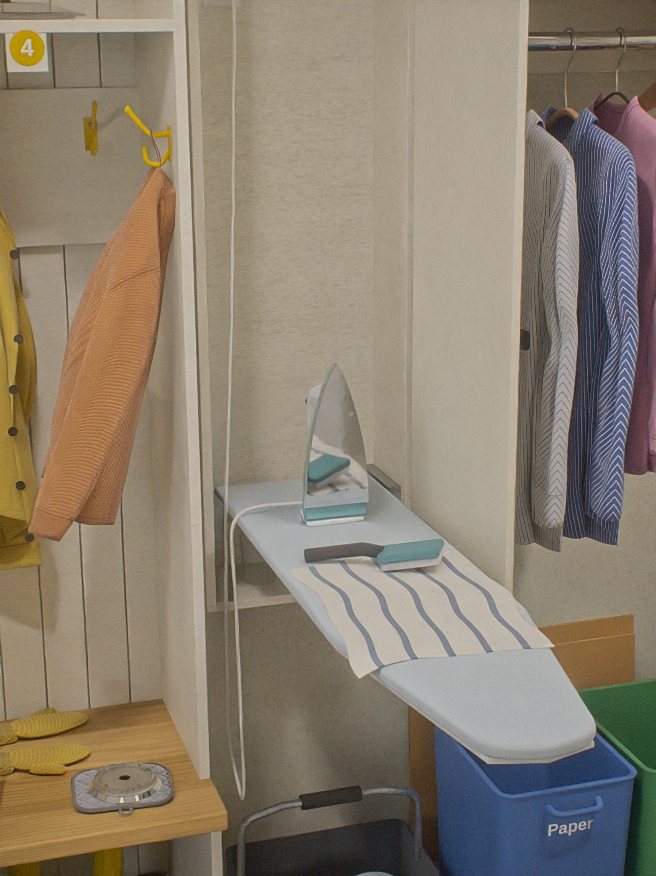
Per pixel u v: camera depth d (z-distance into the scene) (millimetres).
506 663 1969
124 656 2836
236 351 2750
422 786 3098
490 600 2183
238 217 2686
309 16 2630
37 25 2162
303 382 2805
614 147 2363
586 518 2633
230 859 2888
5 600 2736
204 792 2521
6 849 2355
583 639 3146
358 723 3045
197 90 2424
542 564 3078
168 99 2304
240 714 2655
